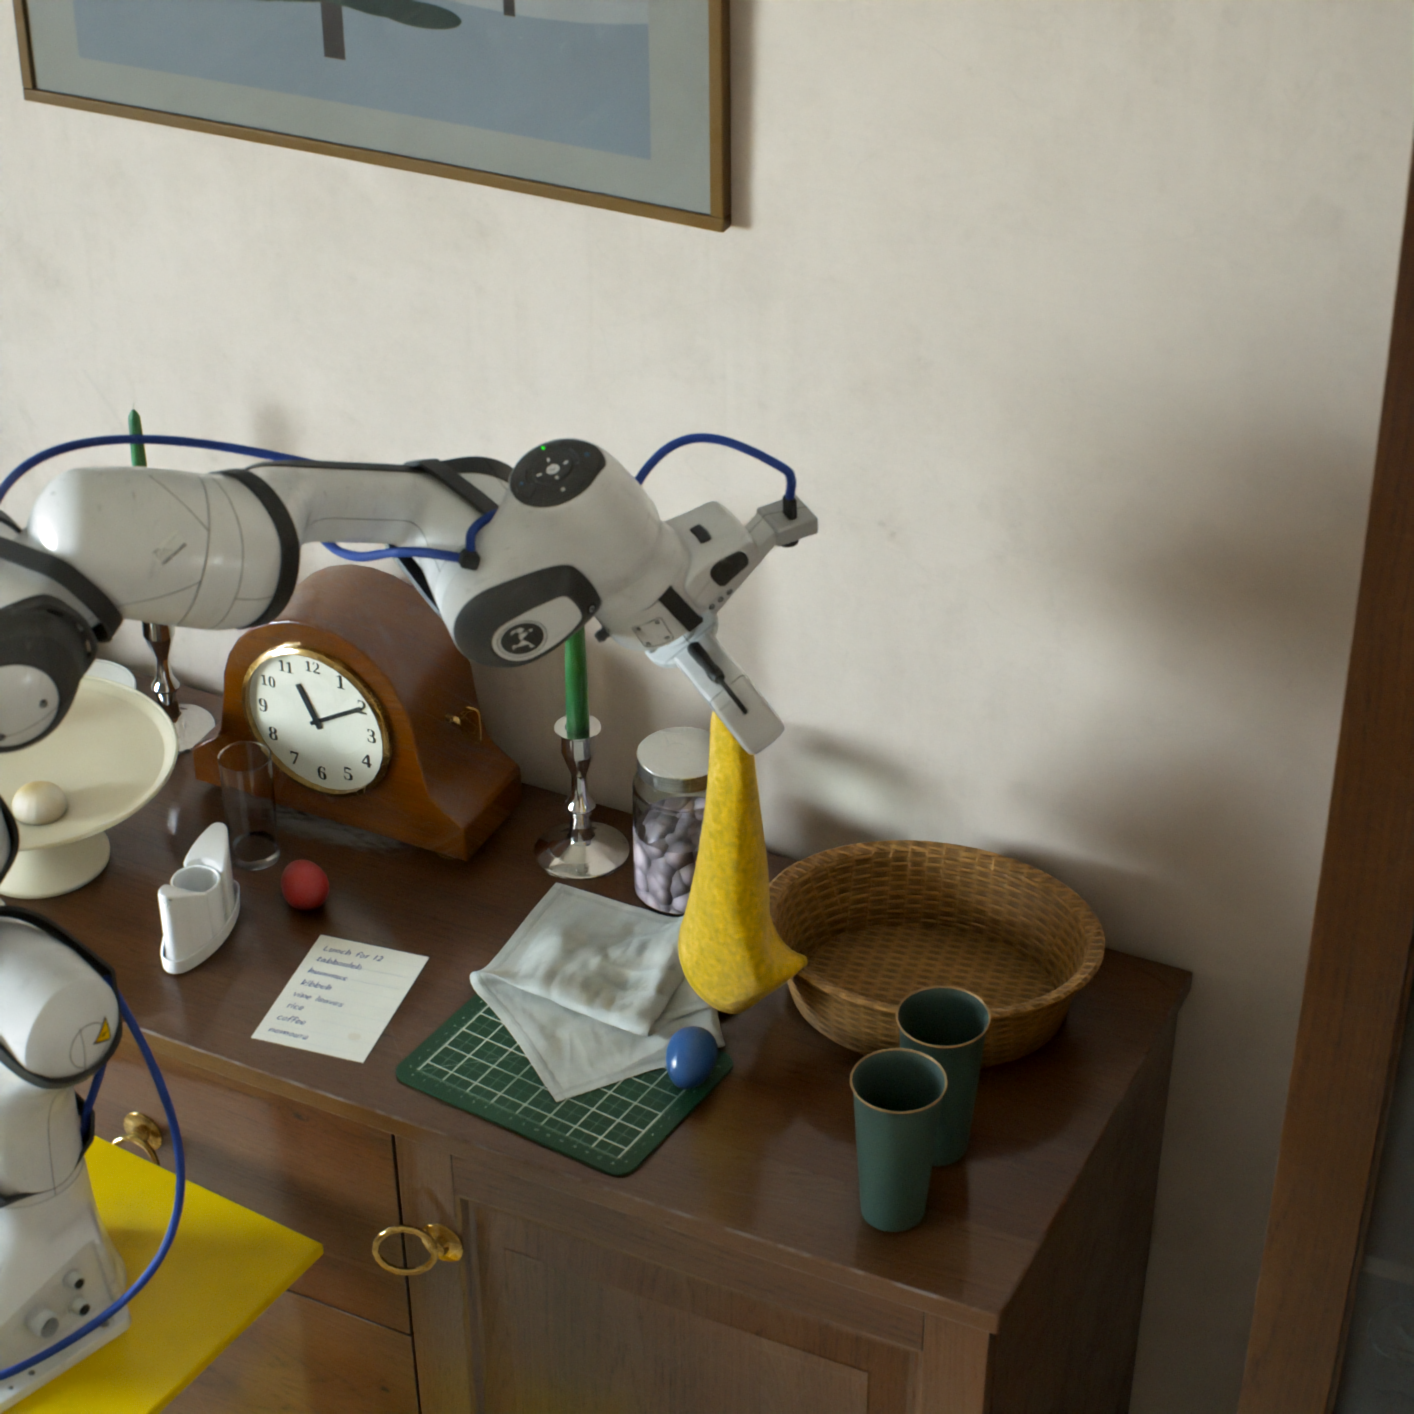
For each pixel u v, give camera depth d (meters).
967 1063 2.372
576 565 2.208
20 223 2.823
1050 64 2.276
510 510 2.193
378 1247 2.550
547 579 2.199
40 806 2.637
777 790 2.774
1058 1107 2.499
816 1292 2.391
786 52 2.371
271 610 2.130
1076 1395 2.705
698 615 2.282
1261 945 2.622
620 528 2.199
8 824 2.212
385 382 2.727
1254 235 2.276
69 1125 2.337
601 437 2.652
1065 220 2.341
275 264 2.712
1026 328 2.407
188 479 2.091
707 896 2.482
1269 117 2.219
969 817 2.692
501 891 2.743
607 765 2.850
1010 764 2.641
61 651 2.021
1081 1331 2.650
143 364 2.847
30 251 2.836
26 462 2.197
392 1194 2.561
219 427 2.845
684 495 2.645
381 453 2.773
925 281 2.426
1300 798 2.525
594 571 2.216
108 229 2.778
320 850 2.794
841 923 2.677
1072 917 2.596
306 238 2.681
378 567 2.848
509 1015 2.590
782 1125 2.481
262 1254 2.496
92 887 2.744
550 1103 2.498
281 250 2.701
